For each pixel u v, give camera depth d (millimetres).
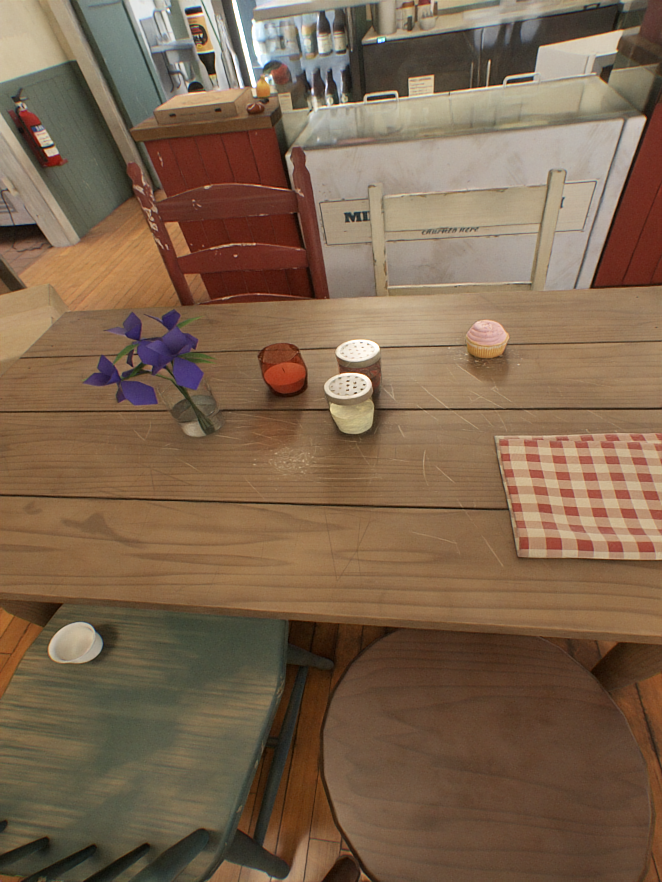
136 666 778
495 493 592
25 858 623
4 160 2922
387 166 1630
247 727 694
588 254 1812
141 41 3849
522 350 786
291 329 912
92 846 618
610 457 604
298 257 1135
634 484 572
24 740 720
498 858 570
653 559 503
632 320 811
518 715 667
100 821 640
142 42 3863
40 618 885
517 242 1803
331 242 1884
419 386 751
